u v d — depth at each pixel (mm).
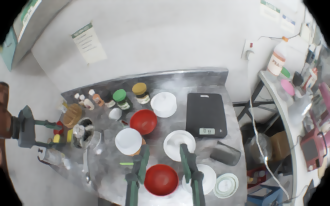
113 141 453
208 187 245
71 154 429
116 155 413
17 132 76
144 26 350
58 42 323
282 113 288
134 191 96
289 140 224
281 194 282
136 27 352
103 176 359
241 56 413
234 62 455
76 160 407
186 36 382
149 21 332
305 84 253
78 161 404
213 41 385
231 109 452
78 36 335
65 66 469
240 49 388
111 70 534
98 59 465
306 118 194
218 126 402
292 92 252
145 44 420
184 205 267
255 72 477
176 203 276
